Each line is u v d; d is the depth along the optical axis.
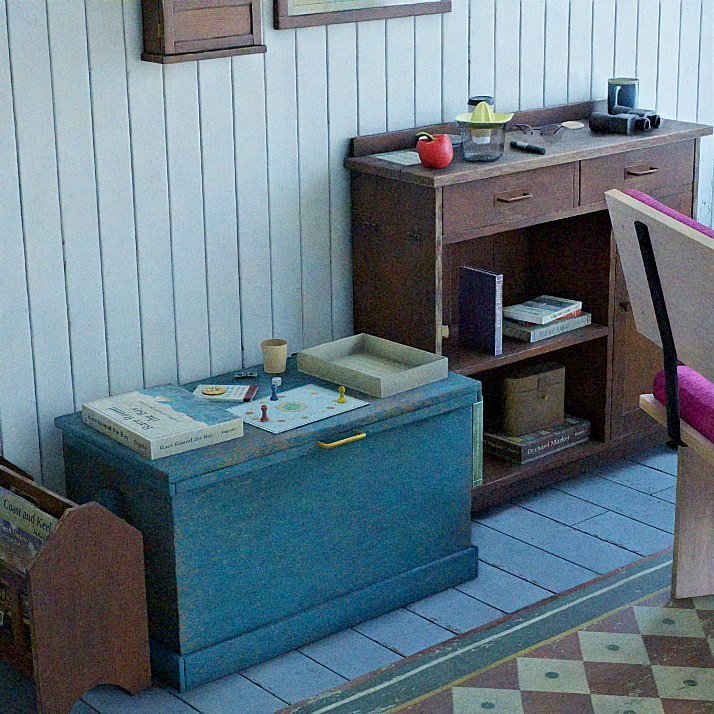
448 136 3.943
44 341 3.431
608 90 4.273
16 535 3.194
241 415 3.360
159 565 3.196
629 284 3.442
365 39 3.805
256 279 3.756
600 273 4.106
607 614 3.507
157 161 3.512
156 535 3.181
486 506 3.992
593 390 4.208
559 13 4.195
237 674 3.284
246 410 3.389
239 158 3.649
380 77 3.859
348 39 3.772
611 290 4.099
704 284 3.016
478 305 3.922
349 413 3.373
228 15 3.452
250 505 3.233
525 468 4.056
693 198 4.223
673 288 3.187
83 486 3.374
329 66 3.754
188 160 3.563
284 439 3.235
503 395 4.119
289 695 3.201
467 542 3.666
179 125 3.528
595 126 4.100
